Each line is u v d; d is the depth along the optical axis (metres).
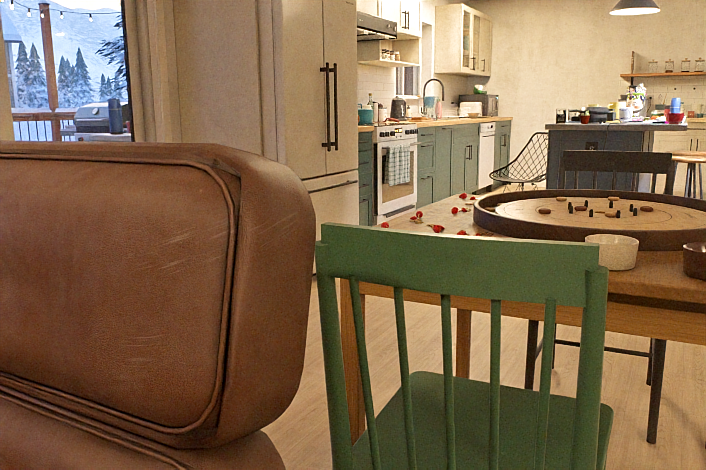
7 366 0.637
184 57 3.482
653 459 1.768
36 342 0.603
